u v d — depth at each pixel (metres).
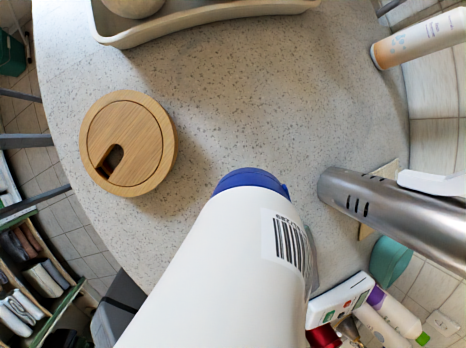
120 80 0.113
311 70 0.149
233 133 0.146
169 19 0.087
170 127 0.116
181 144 0.138
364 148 0.188
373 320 0.262
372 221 0.101
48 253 0.755
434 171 0.180
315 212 0.187
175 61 0.121
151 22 0.085
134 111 0.107
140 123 0.110
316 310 0.209
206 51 0.125
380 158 0.203
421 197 0.066
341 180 0.144
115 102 0.104
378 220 0.094
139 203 0.139
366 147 0.189
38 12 0.065
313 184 0.177
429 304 0.171
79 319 0.855
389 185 0.095
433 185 0.059
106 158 0.124
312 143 0.166
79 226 0.910
